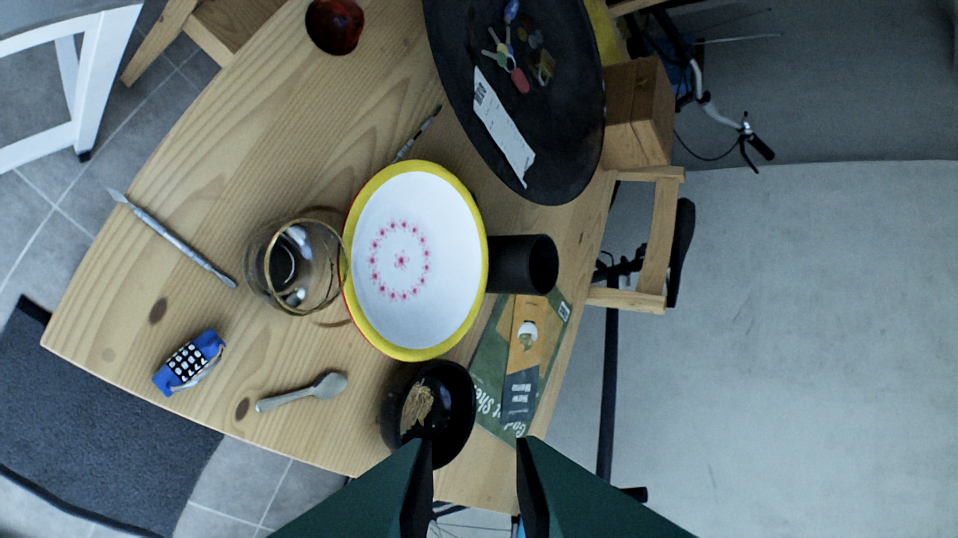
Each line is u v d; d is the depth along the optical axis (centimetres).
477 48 56.1
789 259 115.7
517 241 56.2
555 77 72.4
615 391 92.3
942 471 58.4
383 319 46.7
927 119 123.6
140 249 30.0
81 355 26.1
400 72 50.6
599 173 93.9
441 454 50.3
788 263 115.2
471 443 61.5
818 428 85.8
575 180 70.2
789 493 81.4
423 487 7.3
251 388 37.4
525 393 70.8
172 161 31.7
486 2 58.0
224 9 58.7
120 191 82.4
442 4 46.7
